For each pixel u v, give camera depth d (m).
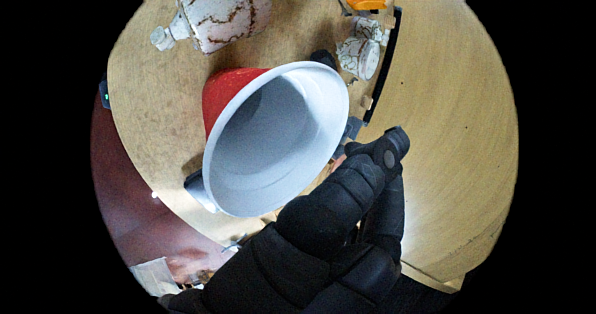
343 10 0.133
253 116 0.122
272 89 0.101
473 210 0.174
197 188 0.124
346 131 0.349
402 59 0.310
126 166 0.324
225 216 0.212
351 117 0.396
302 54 0.152
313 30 0.137
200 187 0.127
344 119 0.078
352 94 0.326
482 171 0.154
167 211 0.782
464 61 0.129
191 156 0.115
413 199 0.433
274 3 0.082
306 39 0.140
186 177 0.118
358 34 0.173
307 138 0.097
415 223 0.437
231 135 0.105
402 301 0.851
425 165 0.369
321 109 0.081
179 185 0.113
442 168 0.313
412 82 0.320
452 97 0.224
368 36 0.164
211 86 0.063
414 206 0.434
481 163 0.160
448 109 0.250
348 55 0.155
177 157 0.100
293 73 0.055
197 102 0.095
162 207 0.720
